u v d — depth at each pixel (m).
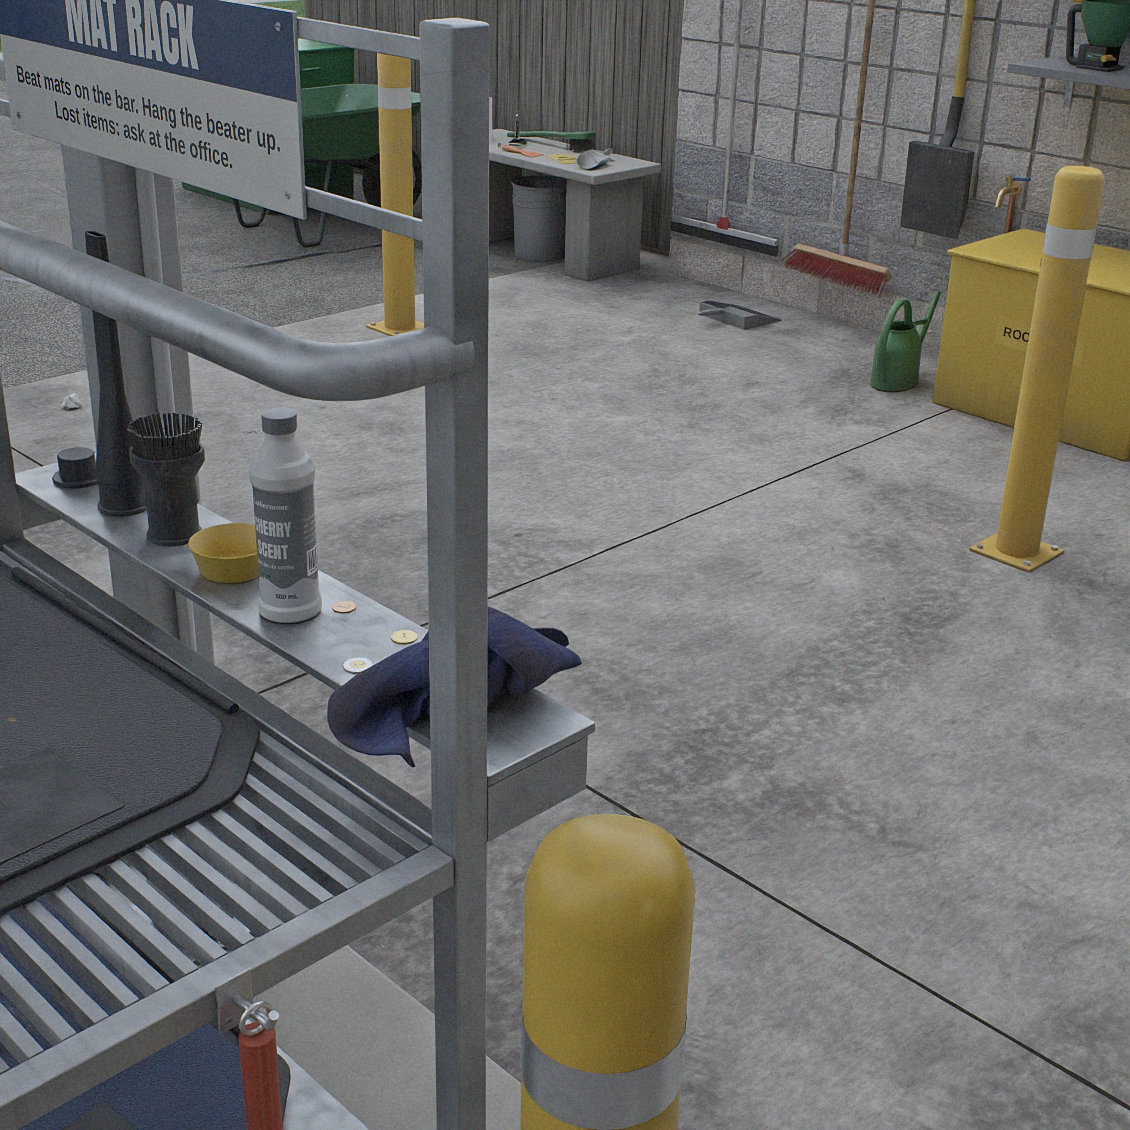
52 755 1.428
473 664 1.255
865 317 5.822
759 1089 2.275
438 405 1.157
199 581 1.637
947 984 2.496
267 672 3.345
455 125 1.056
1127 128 4.892
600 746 3.113
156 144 1.357
